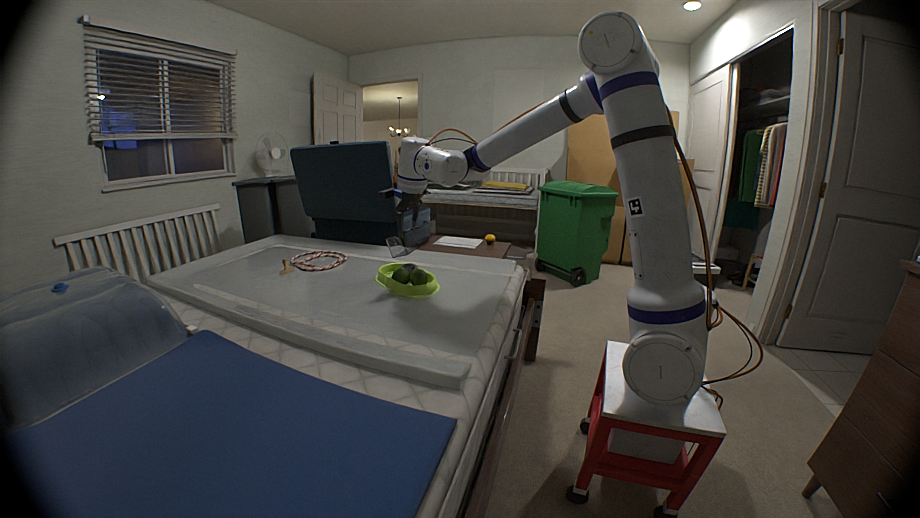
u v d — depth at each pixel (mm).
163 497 288
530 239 3832
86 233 1367
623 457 723
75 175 1273
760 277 1609
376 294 1039
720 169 2236
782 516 595
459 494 486
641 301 525
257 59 2503
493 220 3823
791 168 1339
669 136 473
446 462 446
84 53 1160
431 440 470
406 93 6577
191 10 1749
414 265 1187
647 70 458
